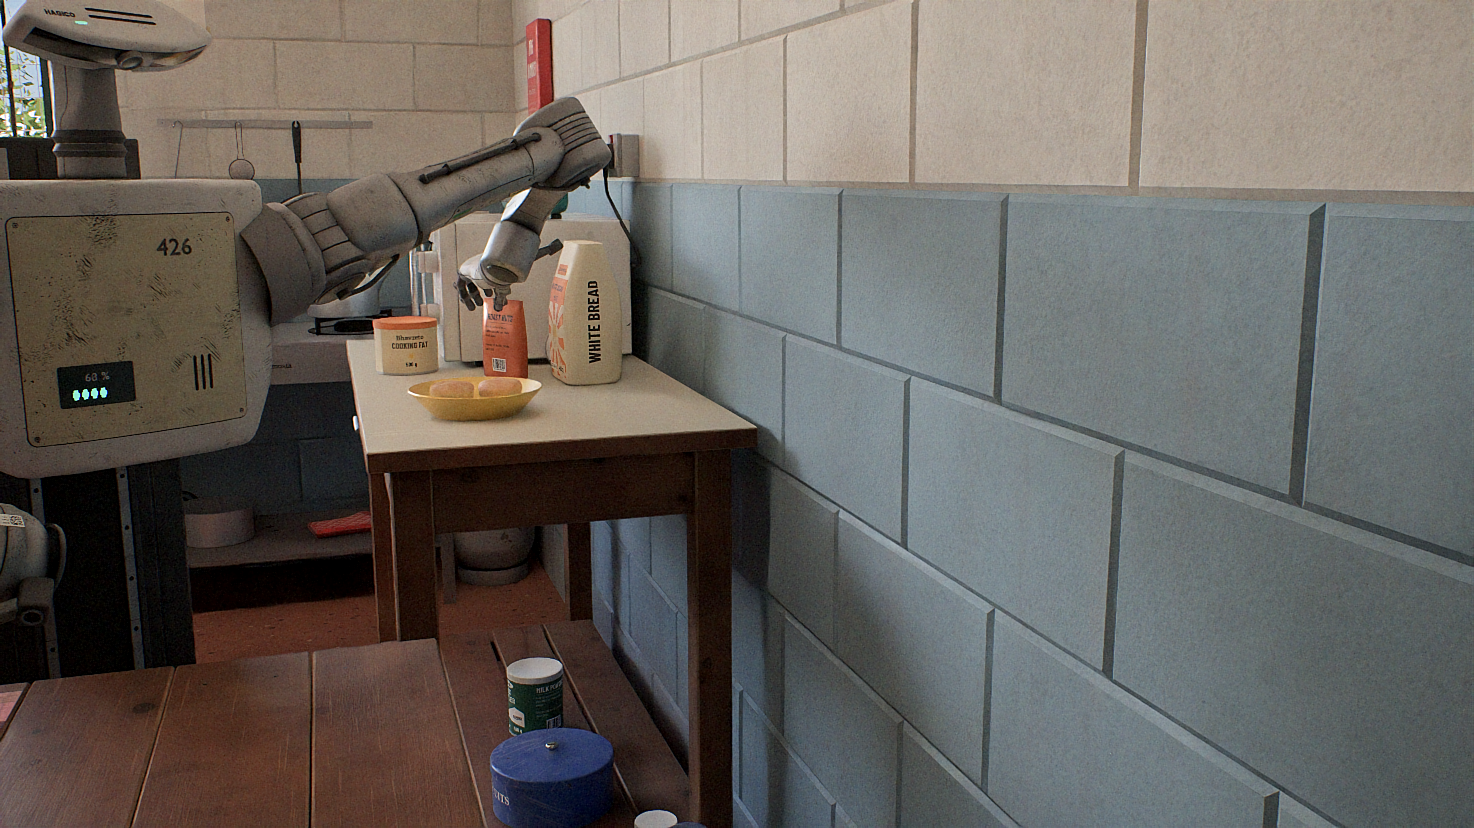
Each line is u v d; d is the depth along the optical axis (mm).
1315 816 858
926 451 1380
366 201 1466
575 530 2957
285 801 984
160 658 1518
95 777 1022
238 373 1355
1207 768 957
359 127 3914
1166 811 1008
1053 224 1114
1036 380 1156
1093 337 1066
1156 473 995
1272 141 854
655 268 2456
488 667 2710
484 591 3826
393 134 3952
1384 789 793
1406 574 767
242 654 3329
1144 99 983
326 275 1431
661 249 2403
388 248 1488
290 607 3688
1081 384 1088
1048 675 1167
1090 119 1053
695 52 2121
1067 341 1104
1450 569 739
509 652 2793
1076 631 1117
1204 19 912
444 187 1542
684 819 2072
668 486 1865
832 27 1558
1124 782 1060
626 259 2464
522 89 3880
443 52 3957
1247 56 872
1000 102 1188
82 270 1219
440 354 2464
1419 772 766
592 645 2834
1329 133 805
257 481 4004
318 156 3897
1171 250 962
